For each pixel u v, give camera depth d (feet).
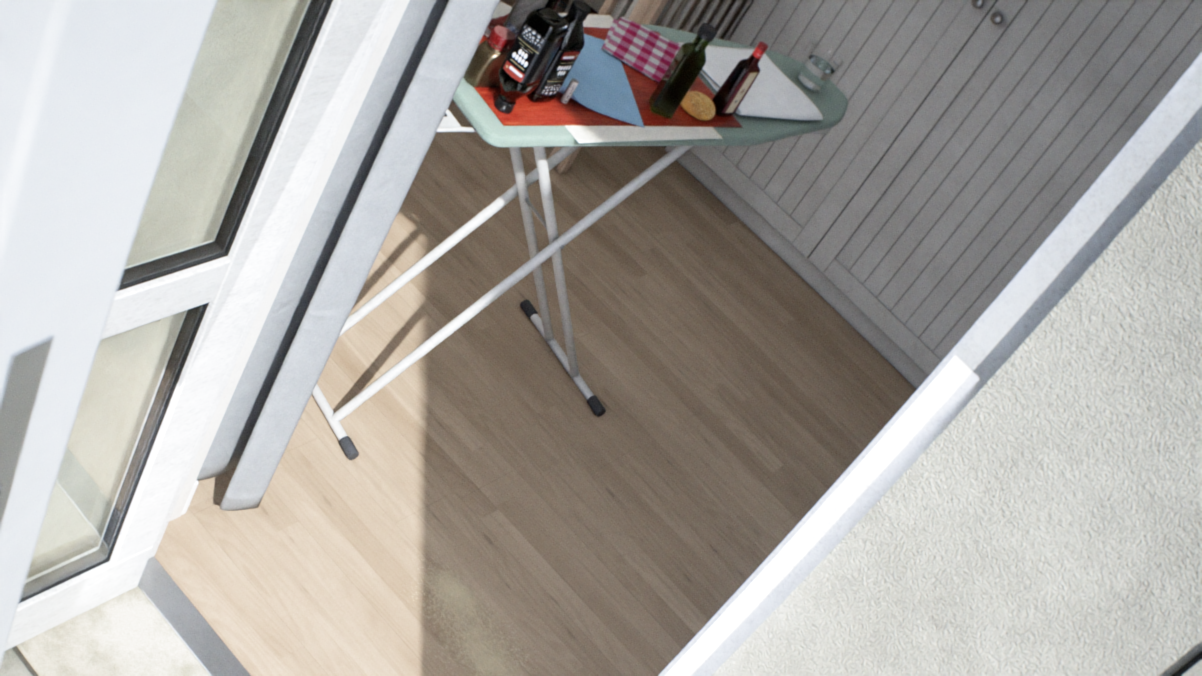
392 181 7.226
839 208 13.500
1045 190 12.007
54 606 8.090
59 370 1.467
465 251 12.257
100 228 1.324
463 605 9.692
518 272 9.851
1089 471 4.374
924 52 12.332
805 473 12.121
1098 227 4.143
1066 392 4.342
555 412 11.344
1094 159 11.589
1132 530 4.331
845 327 13.932
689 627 10.384
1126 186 4.034
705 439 11.872
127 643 8.490
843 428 12.785
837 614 5.263
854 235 13.513
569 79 8.724
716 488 11.519
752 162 14.006
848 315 13.974
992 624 4.813
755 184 14.067
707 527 11.169
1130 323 4.114
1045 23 11.448
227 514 9.418
